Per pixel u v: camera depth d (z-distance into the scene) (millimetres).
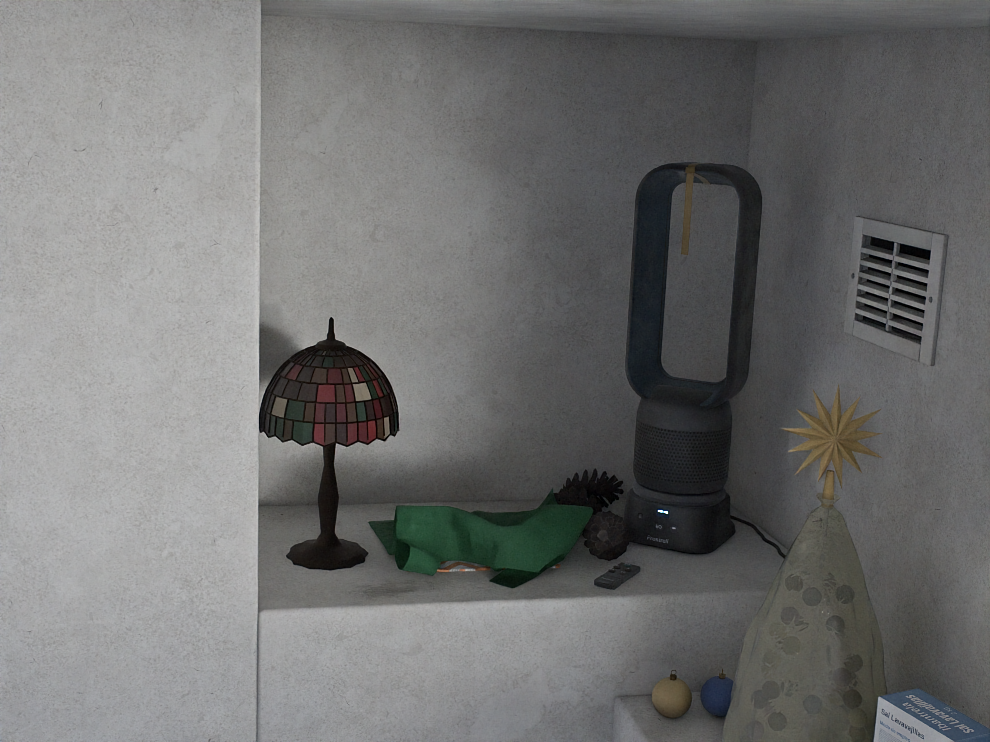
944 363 1817
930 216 1851
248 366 1855
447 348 2426
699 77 2420
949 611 1806
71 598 1870
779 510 2341
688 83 2418
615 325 2484
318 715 1983
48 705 1895
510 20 2076
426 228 2373
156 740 1939
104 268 1788
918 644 1885
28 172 1743
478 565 2145
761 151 2413
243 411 1866
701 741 1940
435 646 1999
